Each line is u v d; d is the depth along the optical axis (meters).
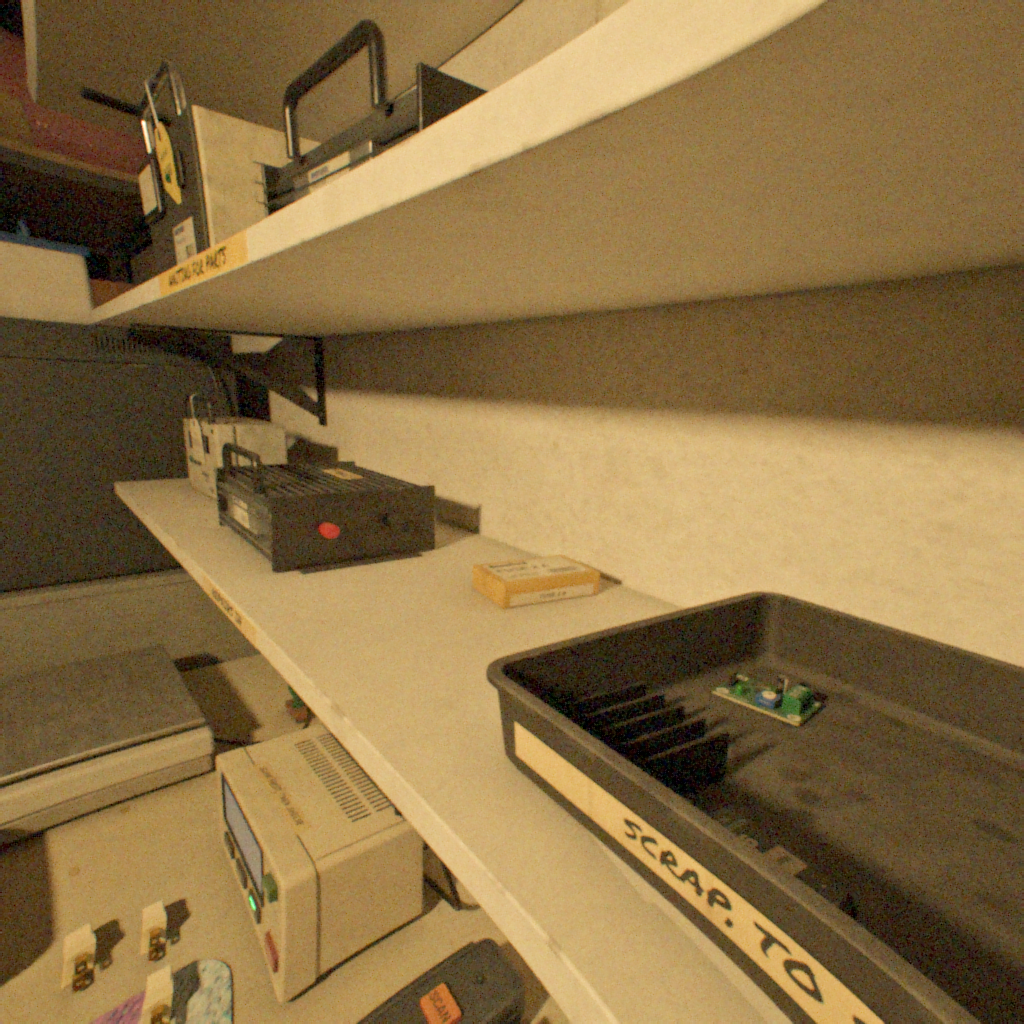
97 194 1.427
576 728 0.228
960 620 0.343
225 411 1.072
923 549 0.351
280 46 0.625
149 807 0.741
